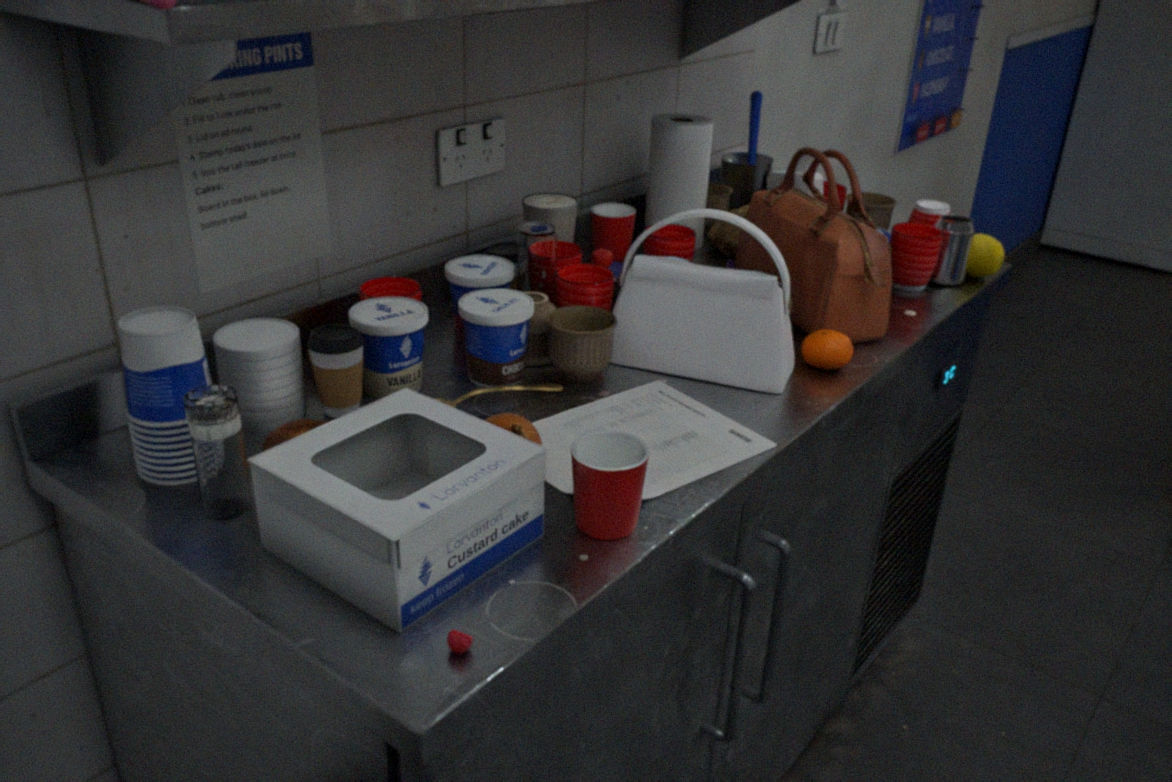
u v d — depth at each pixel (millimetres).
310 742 964
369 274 1486
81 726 1327
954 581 2469
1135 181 4496
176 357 1040
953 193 3584
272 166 1296
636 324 1383
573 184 1811
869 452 1567
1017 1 3495
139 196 1166
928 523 2079
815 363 1401
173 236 1215
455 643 859
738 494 1149
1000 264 1743
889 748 1978
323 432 1000
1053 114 4358
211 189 1236
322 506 894
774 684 1544
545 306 1382
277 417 1201
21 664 1229
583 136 1791
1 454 1129
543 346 1384
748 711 1484
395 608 880
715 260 1816
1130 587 2470
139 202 1168
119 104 1047
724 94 2131
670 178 1787
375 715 822
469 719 838
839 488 1503
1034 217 4657
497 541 968
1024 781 1915
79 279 1139
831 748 1973
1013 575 2499
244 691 1020
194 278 1256
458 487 918
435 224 1564
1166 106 4325
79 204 1113
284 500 933
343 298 1418
